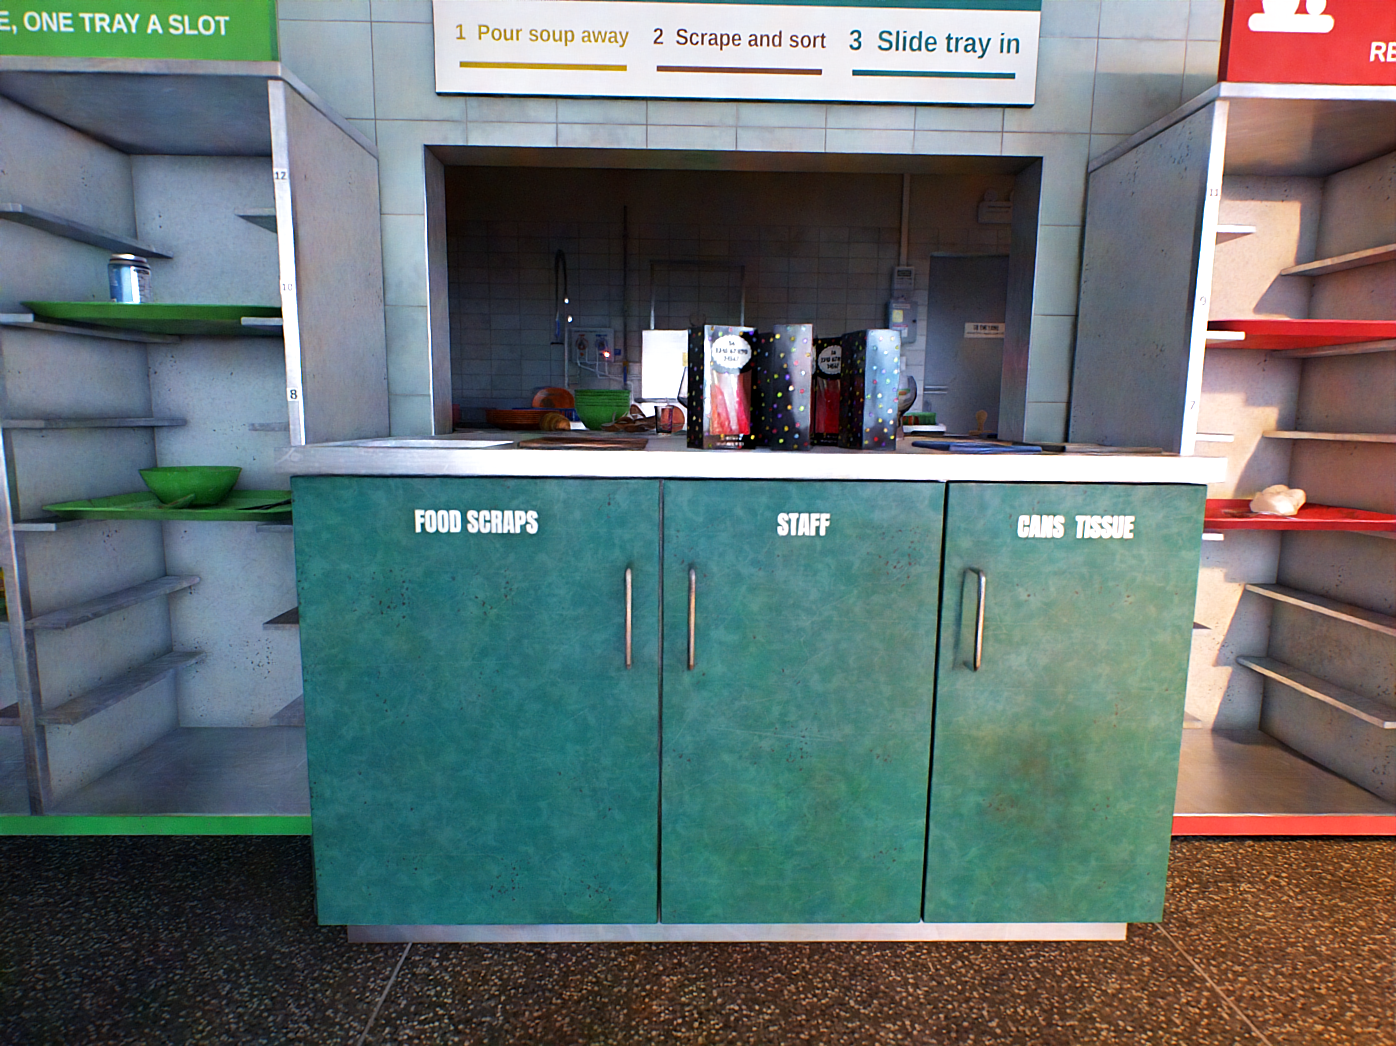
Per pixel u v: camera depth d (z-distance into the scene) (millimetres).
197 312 1387
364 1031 1238
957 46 1729
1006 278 5436
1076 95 1769
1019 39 1729
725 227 5245
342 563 1268
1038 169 1808
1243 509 1769
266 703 1867
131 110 1439
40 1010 1273
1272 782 1651
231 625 1838
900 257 5276
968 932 1465
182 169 1693
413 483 1253
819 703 1319
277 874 1651
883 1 1712
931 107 1766
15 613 1412
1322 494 1744
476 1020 1263
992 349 5504
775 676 1311
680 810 1342
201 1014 1269
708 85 1729
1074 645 1314
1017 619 1306
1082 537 1288
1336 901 1601
